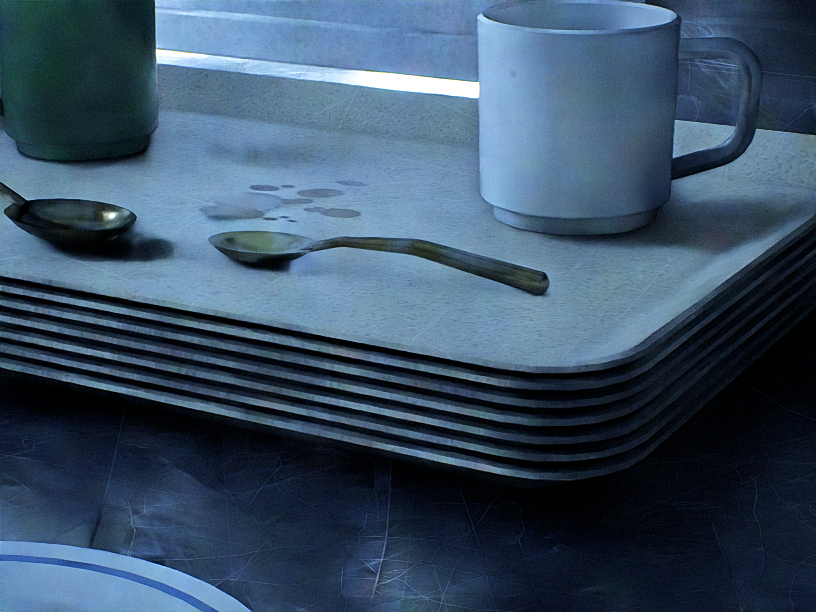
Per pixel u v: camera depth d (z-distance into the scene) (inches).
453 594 20.55
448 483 23.49
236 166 33.51
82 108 33.46
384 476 23.71
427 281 26.78
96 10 33.00
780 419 25.54
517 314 25.31
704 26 34.09
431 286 26.55
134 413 25.85
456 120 35.57
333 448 24.61
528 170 28.73
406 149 34.75
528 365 21.43
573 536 21.97
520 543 21.80
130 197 31.42
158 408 25.60
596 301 25.85
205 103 38.06
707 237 28.93
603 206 28.70
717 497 23.04
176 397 24.22
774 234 27.58
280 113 37.17
